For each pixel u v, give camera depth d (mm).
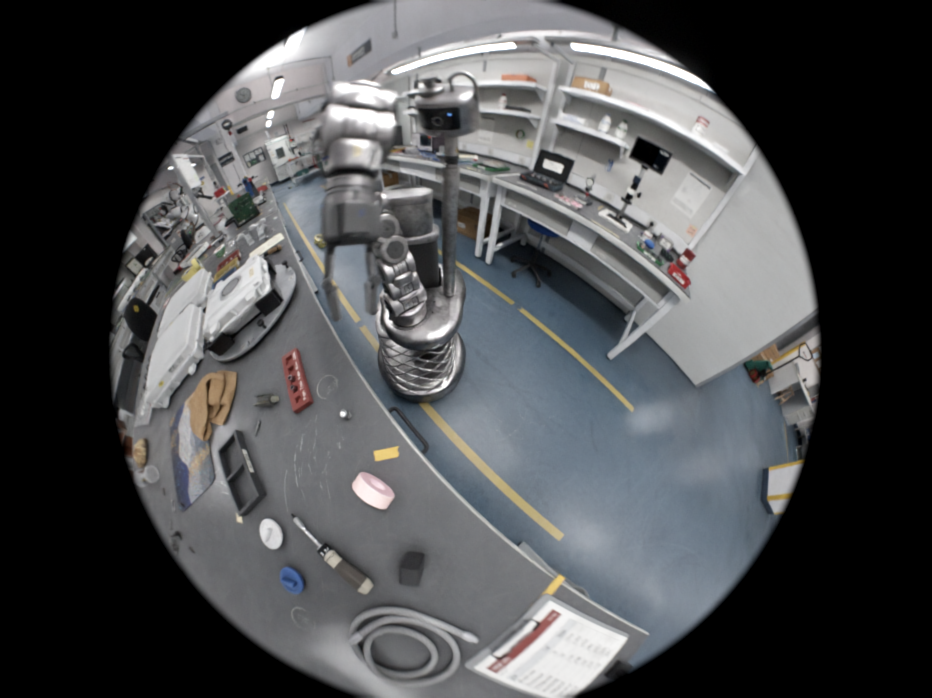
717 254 756
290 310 479
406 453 336
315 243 2037
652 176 823
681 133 421
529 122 1148
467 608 195
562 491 991
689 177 616
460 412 1213
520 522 903
